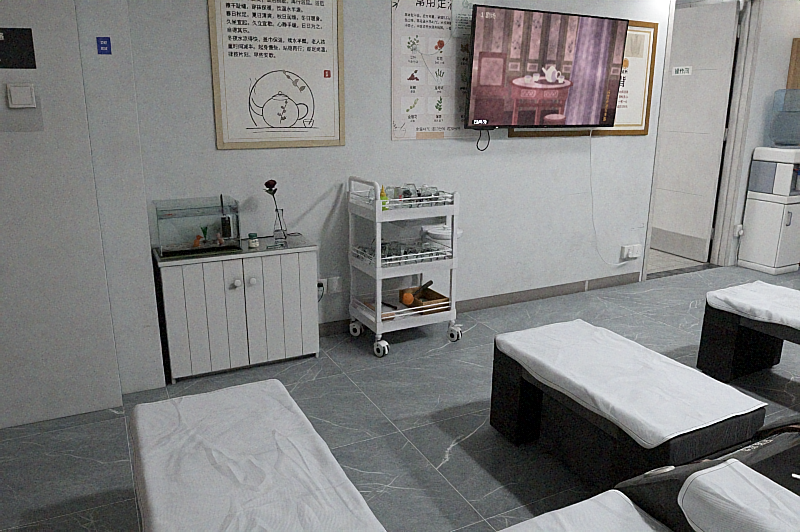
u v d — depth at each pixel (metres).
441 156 3.471
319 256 3.278
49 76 2.195
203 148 2.877
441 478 2.117
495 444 2.330
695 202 5.005
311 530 1.255
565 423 2.111
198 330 2.785
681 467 1.381
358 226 3.340
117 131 2.444
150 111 2.734
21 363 2.379
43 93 2.200
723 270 4.779
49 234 2.319
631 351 2.168
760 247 4.715
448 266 3.218
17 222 2.259
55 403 2.472
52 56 2.185
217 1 2.745
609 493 1.392
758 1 4.367
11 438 2.332
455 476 2.129
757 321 2.643
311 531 1.251
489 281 3.840
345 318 3.438
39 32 2.148
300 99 3.024
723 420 1.711
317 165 3.152
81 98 2.260
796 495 1.179
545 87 3.522
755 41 4.433
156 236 2.763
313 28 2.970
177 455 1.515
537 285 4.029
